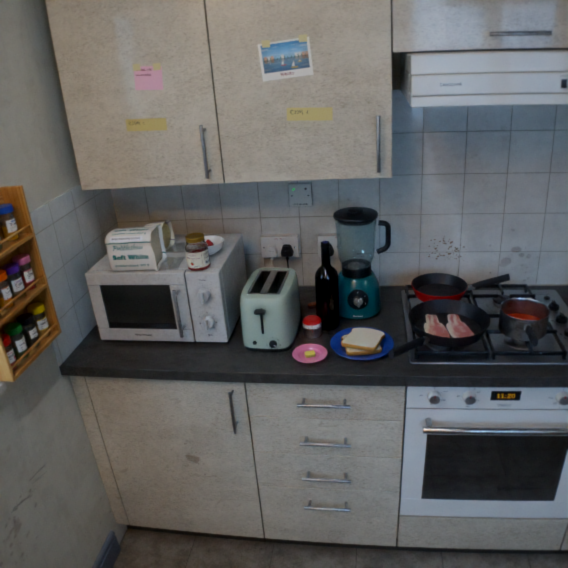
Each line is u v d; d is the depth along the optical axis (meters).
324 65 1.492
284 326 1.681
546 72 1.269
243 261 1.995
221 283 1.697
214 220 2.092
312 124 1.570
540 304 1.624
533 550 1.921
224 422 1.780
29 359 1.476
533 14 1.344
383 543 1.926
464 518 1.815
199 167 1.681
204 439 1.828
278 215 2.043
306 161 1.621
